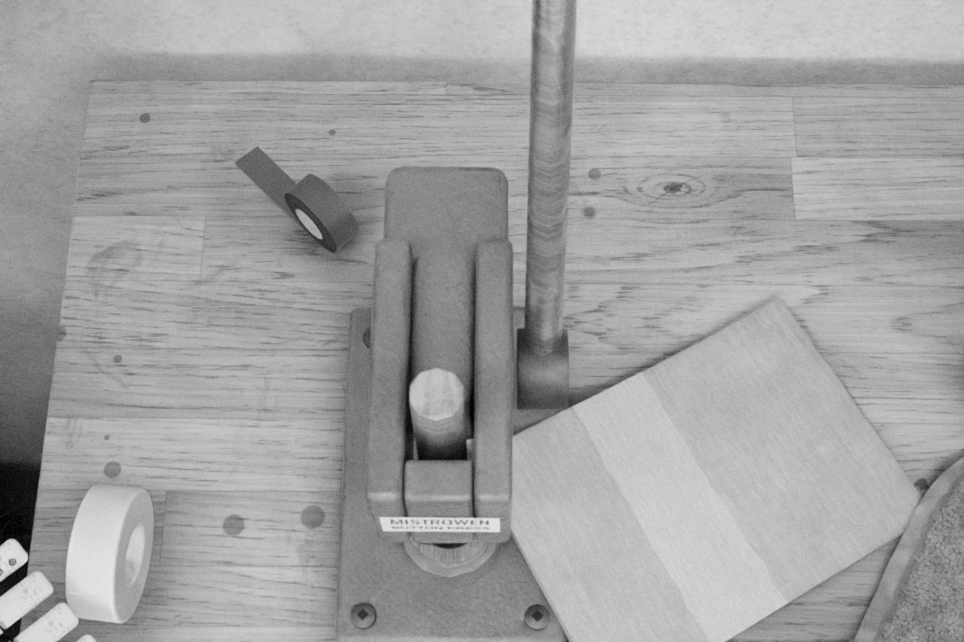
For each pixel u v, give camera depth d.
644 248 0.884
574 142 0.911
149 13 0.901
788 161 0.905
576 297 0.873
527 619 0.778
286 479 0.832
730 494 0.822
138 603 0.807
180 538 0.820
